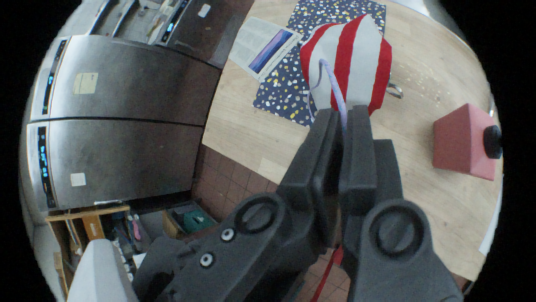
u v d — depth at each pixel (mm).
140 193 1251
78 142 603
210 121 421
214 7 953
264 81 321
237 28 1297
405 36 139
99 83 596
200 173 1892
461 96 88
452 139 92
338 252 871
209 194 1822
